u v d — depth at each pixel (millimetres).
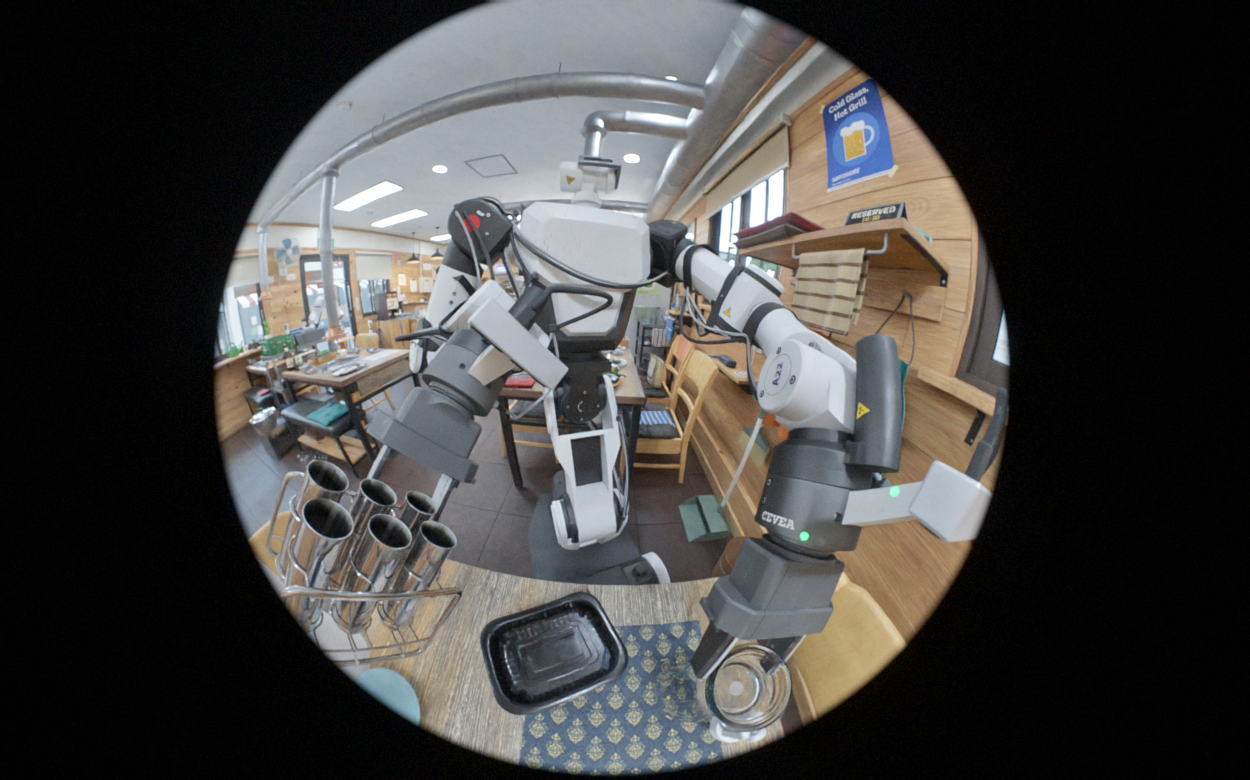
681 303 2206
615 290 422
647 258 433
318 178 608
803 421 146
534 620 234
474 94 600
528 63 566
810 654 150
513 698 119
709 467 1488
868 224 251
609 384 587
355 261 2472
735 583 126
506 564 842
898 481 327
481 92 600
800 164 599
